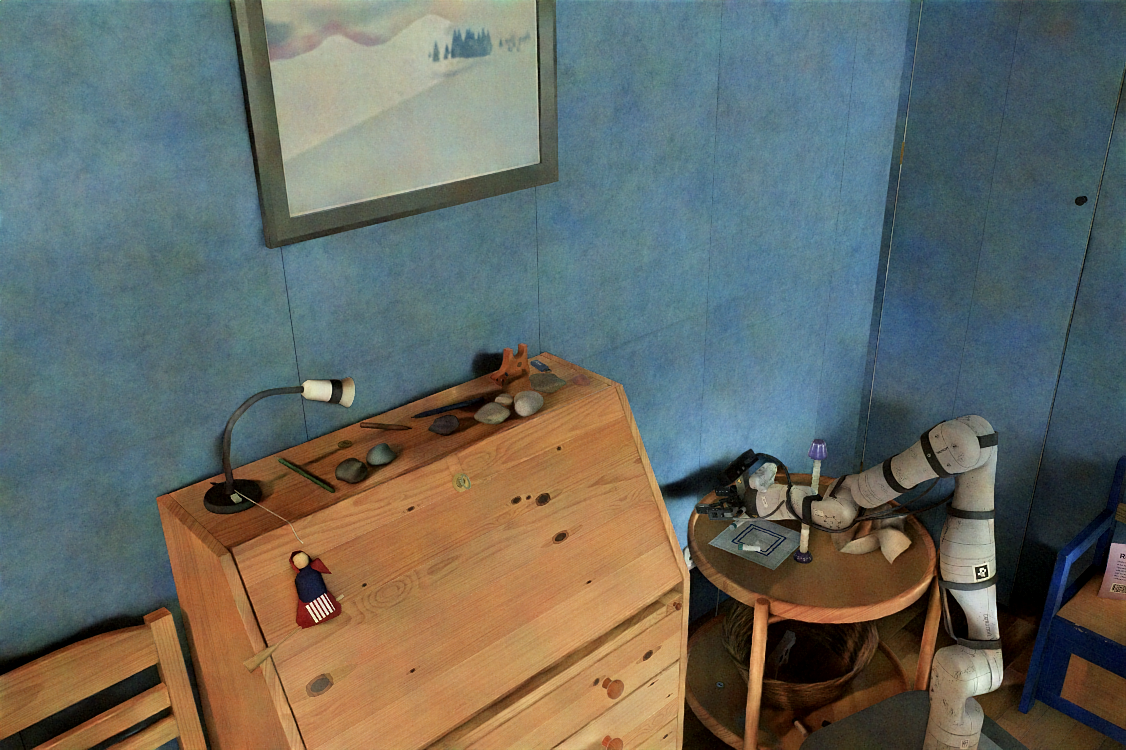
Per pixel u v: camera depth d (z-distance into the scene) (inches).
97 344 55.07
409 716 58.79
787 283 100.90
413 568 60.50
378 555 59.27
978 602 68.65
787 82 90.75
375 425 66.97
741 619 98.54
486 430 66.79
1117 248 93.10
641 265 84.55
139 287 55.71
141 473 59.17
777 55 88.55
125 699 63.08
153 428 58.83
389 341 68.76
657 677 74.88
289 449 64.77
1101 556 100.33
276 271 61.22
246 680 56.69
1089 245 94.88
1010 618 111.85
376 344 68.08
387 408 70.43
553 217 75.84
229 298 59.63
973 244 103.46
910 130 104.88
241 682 57.57
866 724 81.75
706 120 84.62
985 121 98.75
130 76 52.01
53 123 50.19
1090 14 88.96
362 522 59.00
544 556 66.35
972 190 101.83
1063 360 100.07
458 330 72.75
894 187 108.17
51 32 48.89
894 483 71.40
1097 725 94.27
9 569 55.51
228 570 53.99
